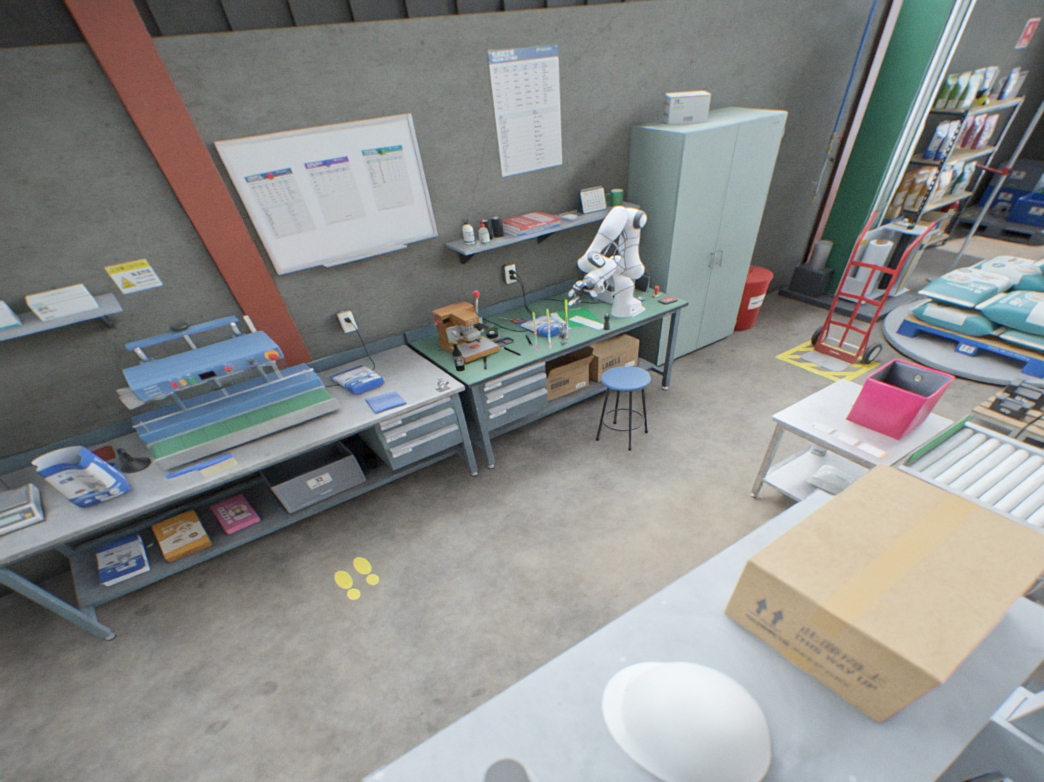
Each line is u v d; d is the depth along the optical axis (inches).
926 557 35.02
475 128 109.26
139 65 76.84
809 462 124.23
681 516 123.64
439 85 100.73
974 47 184.75
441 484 136.05
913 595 32.92
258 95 87.07
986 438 98.53
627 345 153.26
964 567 34.28
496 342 127.67
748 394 159.24
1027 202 232.94
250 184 93.45
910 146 165.57
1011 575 33.65
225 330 106.91
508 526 123.99
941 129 193.05
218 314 104.34
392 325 127.01
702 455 139.45
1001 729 51.66
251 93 86.43
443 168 110.72
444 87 101.41
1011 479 89.66
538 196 127.07
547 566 114.67
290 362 117.53
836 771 33.22
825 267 196.26
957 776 61.74
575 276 149.21
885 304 193.06
